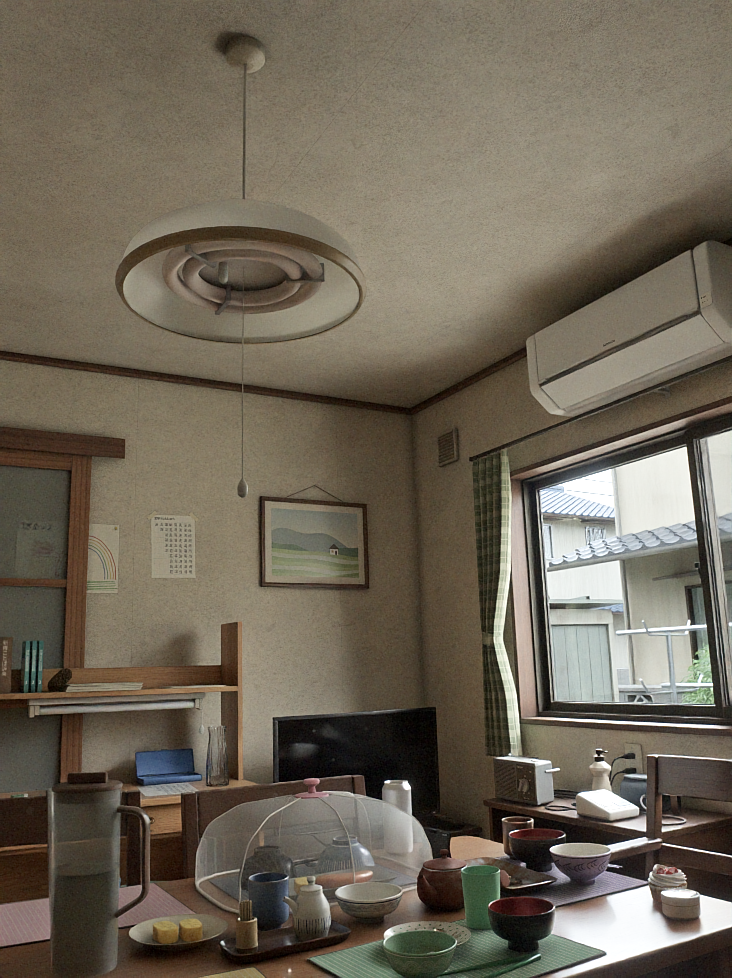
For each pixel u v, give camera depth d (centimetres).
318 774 310.3
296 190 213.9
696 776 200.4
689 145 198.6
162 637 322.8
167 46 161.1
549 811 247.9
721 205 226.2
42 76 167.6
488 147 198.1
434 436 384.7
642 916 130.9
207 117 183.4
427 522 384.5
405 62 168.3
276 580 350.7
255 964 115.9
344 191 215.1
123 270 139.6
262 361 334.1
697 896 128.6
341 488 376.3
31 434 307.6
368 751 322.4
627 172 209.7
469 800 339.9
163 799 261.0
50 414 318.6
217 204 132.8
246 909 120.7
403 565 384.4
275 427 365.9
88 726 302.5
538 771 259.7
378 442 391.3
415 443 399.1
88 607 311.2
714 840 222.0
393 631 374.7
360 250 246.6
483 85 176.0
